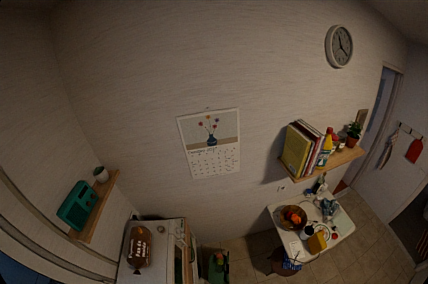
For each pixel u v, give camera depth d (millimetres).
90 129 571
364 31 444
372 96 717
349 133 805
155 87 538
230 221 1227
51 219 267
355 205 1432
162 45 456
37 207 223
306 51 525
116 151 663
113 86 497
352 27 441
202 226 1211
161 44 453
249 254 1324
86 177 543
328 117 751
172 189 867
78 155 514
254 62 540
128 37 410
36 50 226
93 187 561
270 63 548
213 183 885
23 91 206
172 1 369
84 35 348
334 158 733
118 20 362
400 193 784
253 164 848
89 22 327
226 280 818
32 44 196
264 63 546
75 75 423
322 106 701
